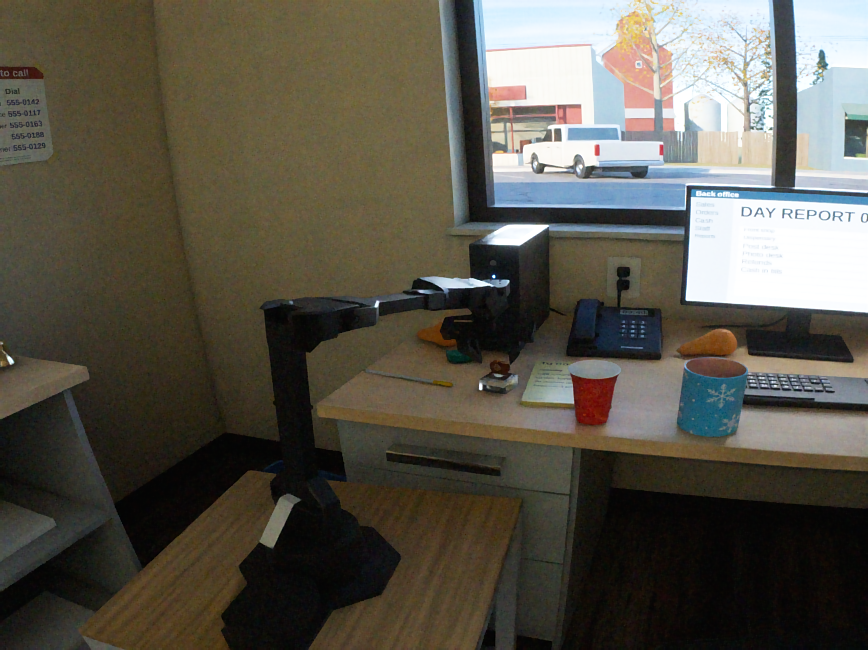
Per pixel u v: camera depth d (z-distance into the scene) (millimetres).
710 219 1247
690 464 1664
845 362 1162
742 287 1273
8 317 1438
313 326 697
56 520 1150
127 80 1679
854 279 1166
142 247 1843
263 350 2056
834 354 1183
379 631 701
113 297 1758
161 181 1878
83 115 1563
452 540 885
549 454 1025
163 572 819
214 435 2229
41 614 1232
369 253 1772
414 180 1638
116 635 684
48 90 1441
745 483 1623
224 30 1653
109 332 1755
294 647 665
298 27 1574
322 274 1856
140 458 1895
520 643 1296
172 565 836
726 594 1379
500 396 1125
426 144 1587
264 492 1038
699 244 1276
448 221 1650
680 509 1726
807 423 925
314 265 1854
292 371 711
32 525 1097
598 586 1473
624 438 938
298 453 751
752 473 1605
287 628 653
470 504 978
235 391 2180
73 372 1048
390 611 737
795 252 1199
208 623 715
